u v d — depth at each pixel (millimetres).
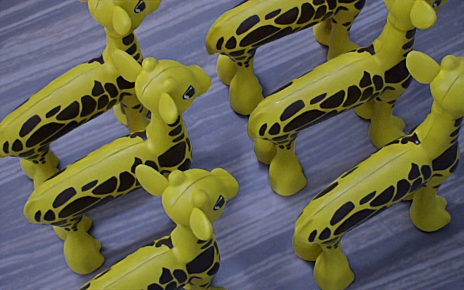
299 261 398
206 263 348
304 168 414
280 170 397
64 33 456
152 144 361
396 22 345
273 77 433
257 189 413
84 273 404
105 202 370
